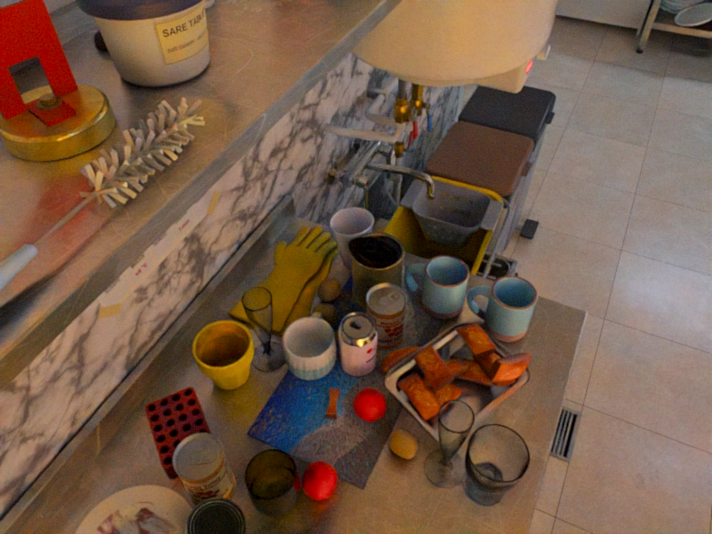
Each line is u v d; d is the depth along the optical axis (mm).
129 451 969
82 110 535
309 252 1261
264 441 974
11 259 405
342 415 1005
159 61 583
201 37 600
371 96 1586
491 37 1007
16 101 524
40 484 872
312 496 887
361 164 1528
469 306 1117
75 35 689
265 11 732
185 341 1101
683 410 1999
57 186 496
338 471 937
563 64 3664
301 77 618
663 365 2125
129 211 472
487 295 1073
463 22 979
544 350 1095
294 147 1310
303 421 999
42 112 525
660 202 2745
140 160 473
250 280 1229
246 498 912
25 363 396
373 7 735
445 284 1173
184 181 498
